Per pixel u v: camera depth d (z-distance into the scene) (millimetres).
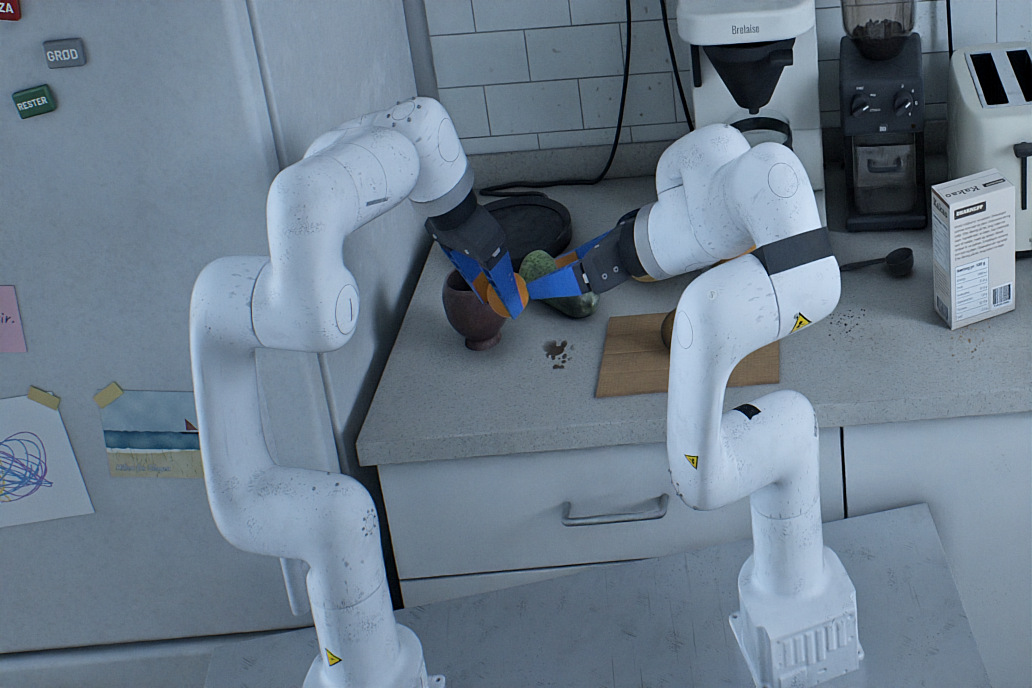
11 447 1763
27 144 1628
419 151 1647
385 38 2146
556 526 1919
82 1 1573
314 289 1453
